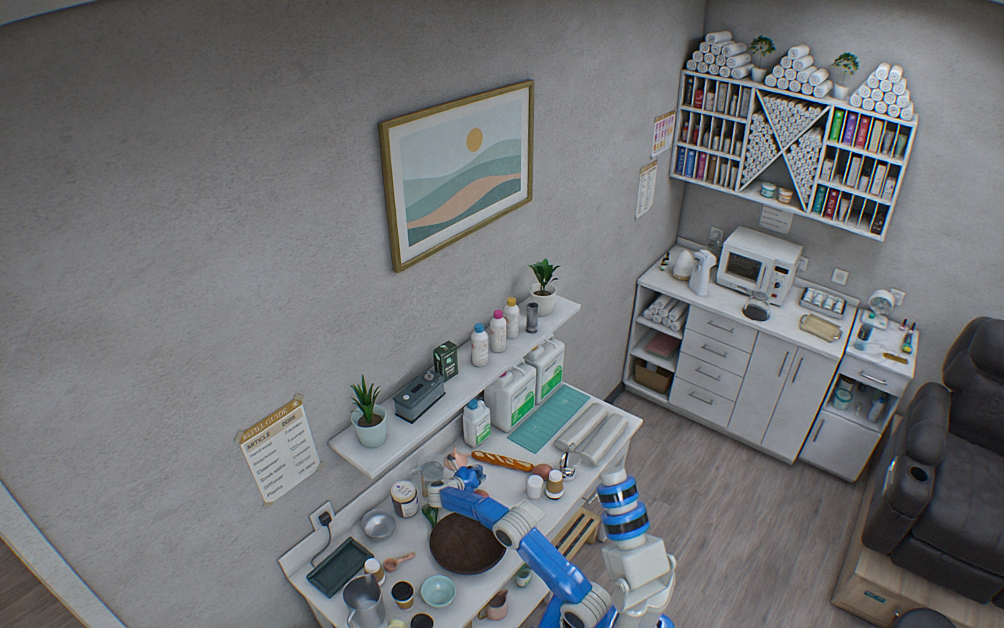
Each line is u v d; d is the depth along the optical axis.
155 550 1.264
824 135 2.421
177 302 1.128
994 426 1.993
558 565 1.491
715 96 2.707
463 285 1.930
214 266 1.173
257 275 1.273
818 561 2.559
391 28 1.307
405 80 1.408
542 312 2.171
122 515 1.160
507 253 2.073
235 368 1.309
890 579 2.112
